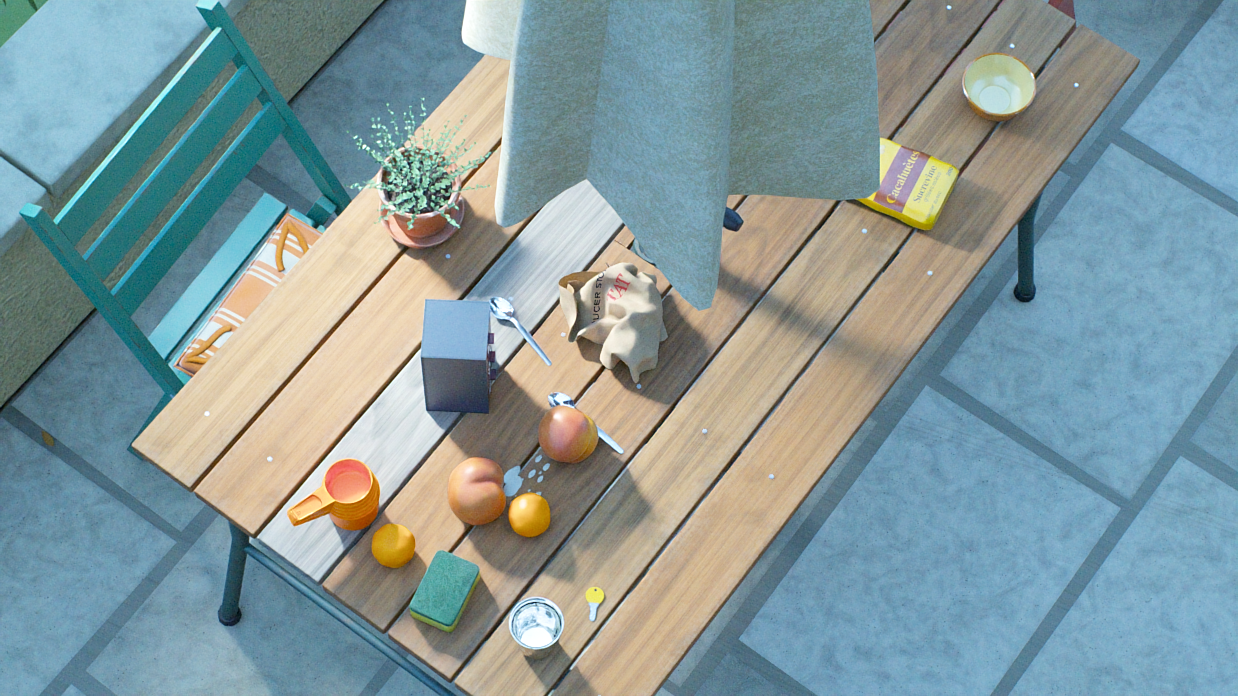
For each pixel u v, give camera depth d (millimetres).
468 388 3412
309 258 3586
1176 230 4471
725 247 3605
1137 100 4590
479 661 3326
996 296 4408
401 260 3587
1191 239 4463
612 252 3598
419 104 4555
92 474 4230
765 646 4116
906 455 4270
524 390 3500
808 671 4099
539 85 2940
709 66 2796
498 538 3403
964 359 4351
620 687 3314
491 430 3473
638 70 2892
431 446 3462
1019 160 3677
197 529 4190
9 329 4131
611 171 3094
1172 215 4484
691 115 2878
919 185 3602
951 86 3730
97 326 4351
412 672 3783
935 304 3571
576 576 3381
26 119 3975
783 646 4117
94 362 4320
